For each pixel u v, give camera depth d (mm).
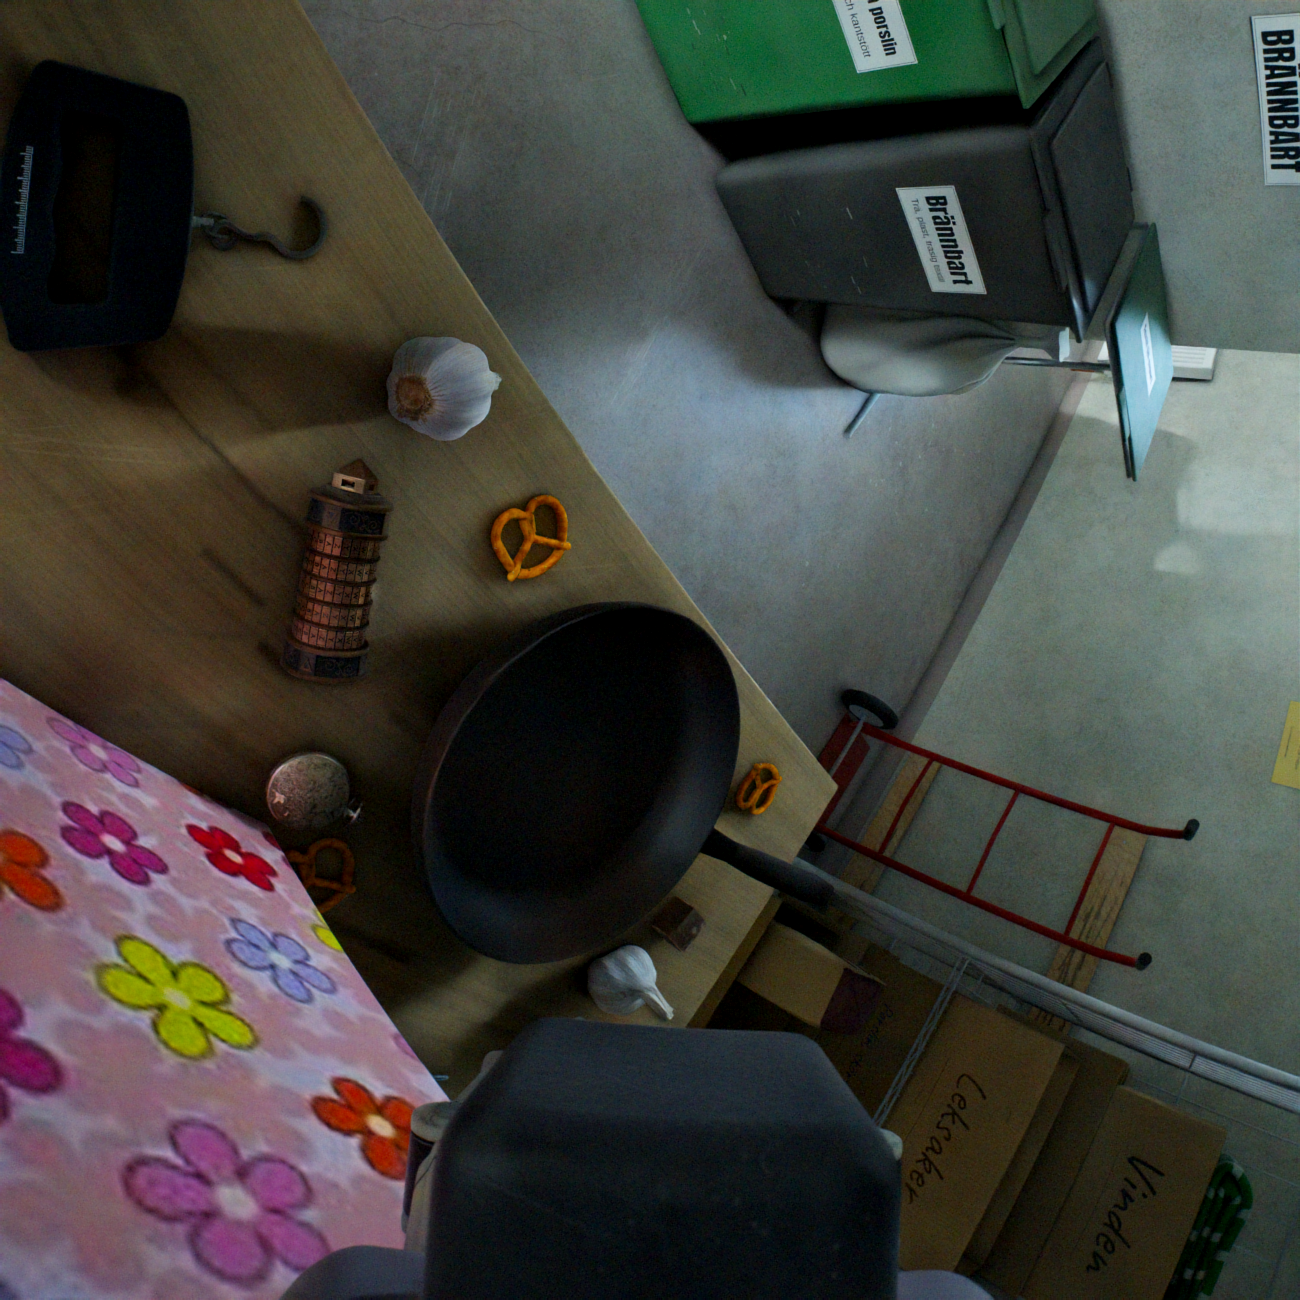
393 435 389
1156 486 3080
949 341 1956
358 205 362
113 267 262
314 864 350
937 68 1259
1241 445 3048
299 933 249
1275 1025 1496
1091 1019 1426
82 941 149
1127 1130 1219
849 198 1572
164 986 159
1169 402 3413
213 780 314
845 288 1773
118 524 282
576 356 1537
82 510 270
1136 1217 1082
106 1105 106
